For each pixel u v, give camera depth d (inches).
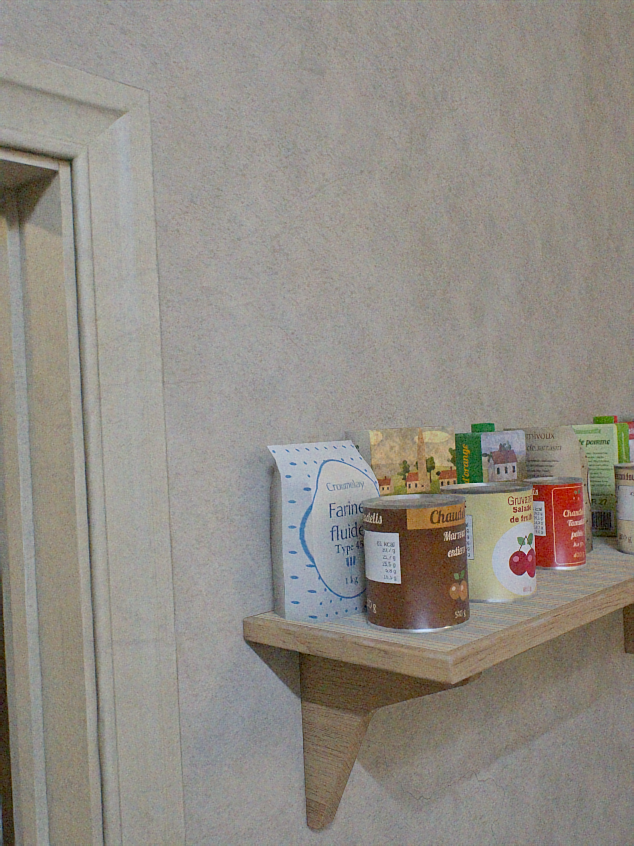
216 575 33.19
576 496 40.98
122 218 29.87
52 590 30.18
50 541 30.15
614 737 58.23
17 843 32.79
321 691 35.39
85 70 29.62
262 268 35.49
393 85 42.41
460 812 44.69
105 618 28.98
